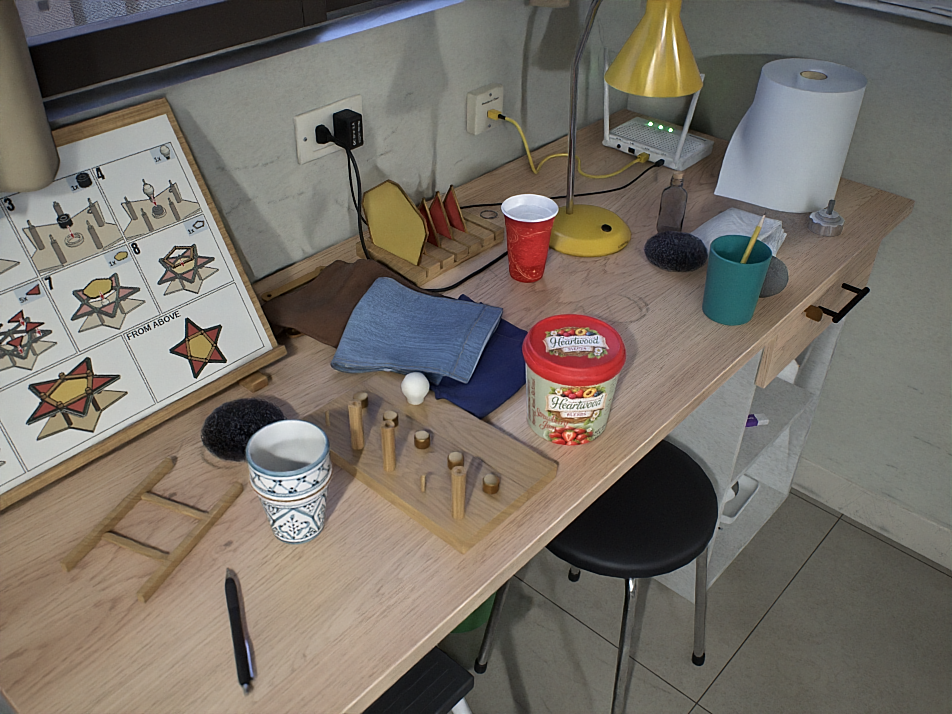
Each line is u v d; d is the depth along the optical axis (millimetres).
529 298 1264
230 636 807
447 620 827
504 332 1183
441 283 1291
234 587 838
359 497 948
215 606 832
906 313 1664
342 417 1023
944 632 1711
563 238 1360
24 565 867
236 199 1212
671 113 1814
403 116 1388
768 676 1627
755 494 1974
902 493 1839
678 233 1364
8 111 848
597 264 1342
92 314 969
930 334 1651
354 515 927
